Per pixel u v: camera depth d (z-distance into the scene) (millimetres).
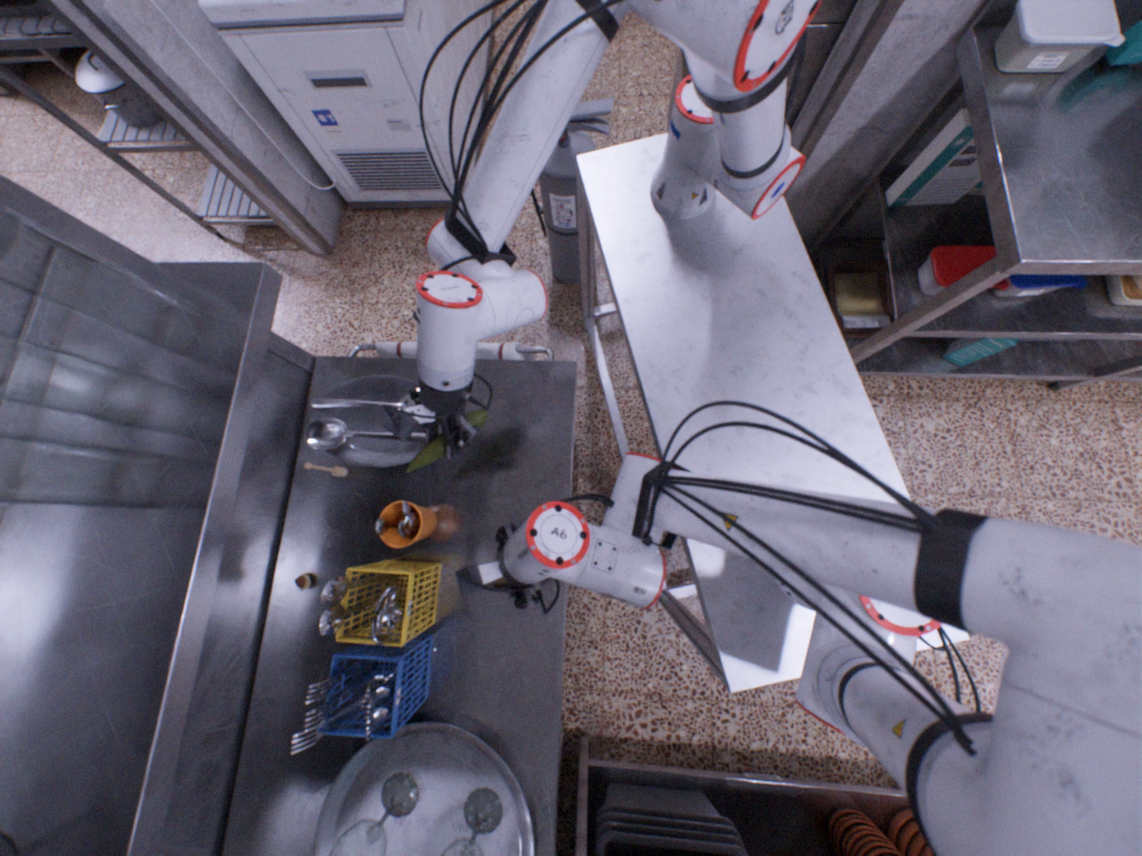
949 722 253
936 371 1489
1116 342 1465
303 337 1889
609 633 1525
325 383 872
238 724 732
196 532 407
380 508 805
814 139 1266
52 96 2345
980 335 1185
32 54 2228
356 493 816
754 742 1418
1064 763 181
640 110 2028
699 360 825
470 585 579
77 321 472
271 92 1435
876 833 1085
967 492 1542
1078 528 1489
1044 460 1546
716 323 839
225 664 702
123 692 379
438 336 490
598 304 1818
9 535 421
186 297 468
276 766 719
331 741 722
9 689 387
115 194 2154
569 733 1464
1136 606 185
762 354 818
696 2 350
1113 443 1542
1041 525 236
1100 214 830
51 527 419
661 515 456
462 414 620
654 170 929
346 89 1411
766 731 1422
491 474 804
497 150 489
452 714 717
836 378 797
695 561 744
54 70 2390
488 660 732
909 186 1193
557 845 1394
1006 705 213
